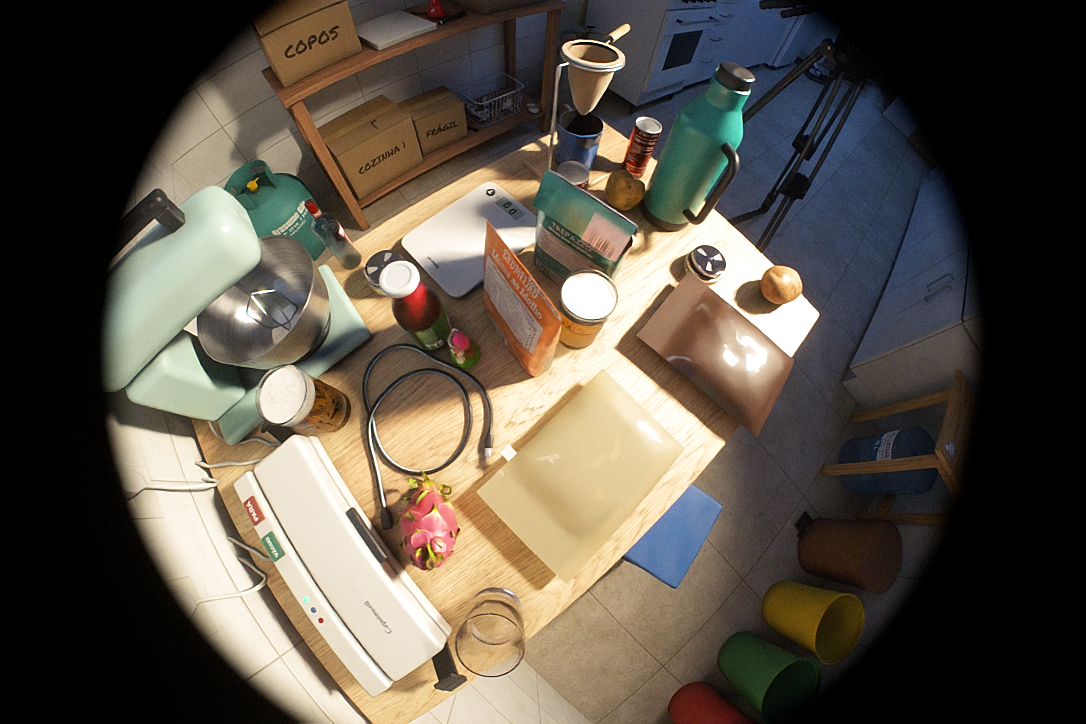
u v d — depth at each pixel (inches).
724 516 45.62
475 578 16.19
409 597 14.02
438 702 13.57
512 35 55.49
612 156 27.07
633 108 73.12
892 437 39.84
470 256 21.80
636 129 22.23
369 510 16.90
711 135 16.51
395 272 14.13
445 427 18.76
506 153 66.62
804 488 47.51
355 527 14.52
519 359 18.75
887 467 35.49
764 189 69.97
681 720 30.99
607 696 36.08
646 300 22.42
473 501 17.55
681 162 18.97
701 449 19.30
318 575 13.29
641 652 38.54
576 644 38.69
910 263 54.56
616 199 23.49
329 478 15.78
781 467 48.54
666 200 22.05
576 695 36.02
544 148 26.81
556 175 15.95
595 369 20.54
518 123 62.83
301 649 13.86
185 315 10.48
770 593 40.74
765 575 42.68
